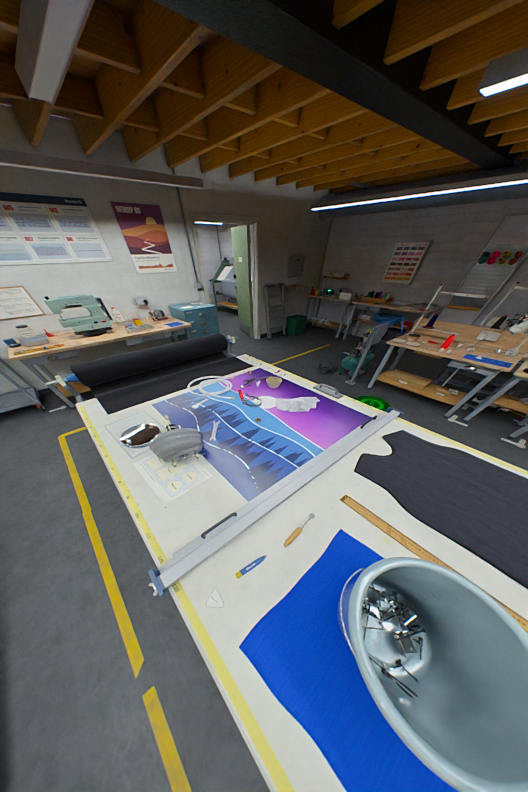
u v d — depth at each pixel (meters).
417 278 3.336
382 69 1.064
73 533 1.446
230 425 1.136
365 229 3.448
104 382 1.442
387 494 0.811
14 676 0.963
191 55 1.135
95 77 1.295
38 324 2.377
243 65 1.050
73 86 1.304
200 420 1.172
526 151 2.088
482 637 0.404
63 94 1.302
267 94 1.318
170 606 1.145
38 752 0.816
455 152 1.827
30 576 1.258
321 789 0.372
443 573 0.421
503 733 0.314
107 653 1.014
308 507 0.774
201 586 0.597
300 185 2.972
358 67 0.943
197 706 0.894
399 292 3.599
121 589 1.205
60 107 1.326
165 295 2.935
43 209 1.912
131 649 1.023
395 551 0.660
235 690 0.456
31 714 0.883
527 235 2.424
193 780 0.770
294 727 0.420
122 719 0.871
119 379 1.554
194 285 3.071
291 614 0.549
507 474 0.865
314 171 2.494
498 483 0.833
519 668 0.347
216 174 2.444
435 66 1.073
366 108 1.225
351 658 0.489
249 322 4.312
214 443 1.032
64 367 2.783
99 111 1.408
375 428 1.054
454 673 0.425
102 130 1.523
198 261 2.897
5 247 1.923
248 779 0.770
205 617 0.547
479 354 2.004
